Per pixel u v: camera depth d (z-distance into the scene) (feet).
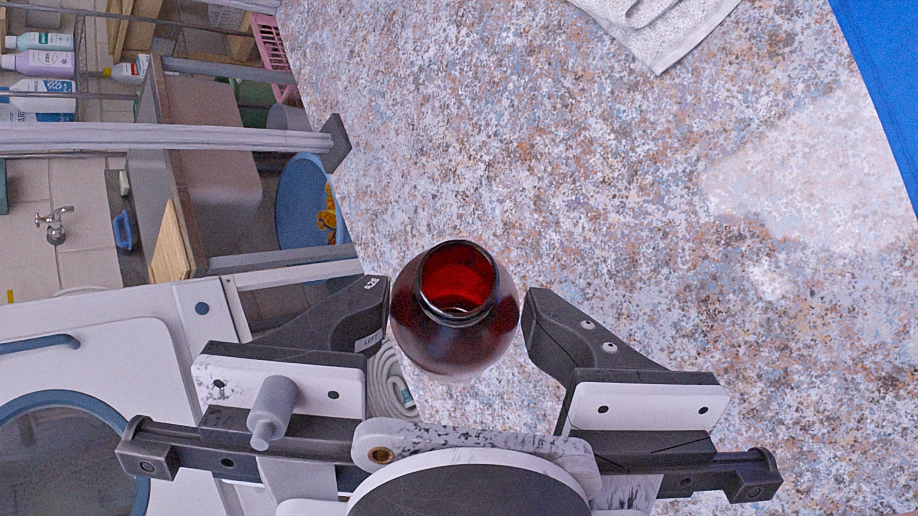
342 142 1.995
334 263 3.875
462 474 0.282
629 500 0.362
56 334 2.107
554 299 0.593
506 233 1.509
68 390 2.128
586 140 1.288
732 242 1.060
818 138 0.908
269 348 0.386
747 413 1.066
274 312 5.409
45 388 2.058
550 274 1.414
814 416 0.961
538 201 1.415
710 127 1.063
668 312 1.183
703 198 1.095
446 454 0.297
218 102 4.263
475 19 1.497
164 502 2.184
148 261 4.459
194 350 2.793
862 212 0.866
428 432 0.326
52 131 1.271
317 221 5.743
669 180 1.147
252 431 0.335
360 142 1.973
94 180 4.698
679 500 1.198
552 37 1.318
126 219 4.531
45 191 4.271
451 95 1.603
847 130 0.866
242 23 6.332
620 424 0.402
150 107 4.290
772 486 0.385
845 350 0.910
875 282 0.860
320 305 0.518
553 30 1.313
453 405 1.757
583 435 0.396
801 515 0.984
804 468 0.979
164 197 4.880
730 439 1.098
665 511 1.228
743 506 1.081
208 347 0.376
